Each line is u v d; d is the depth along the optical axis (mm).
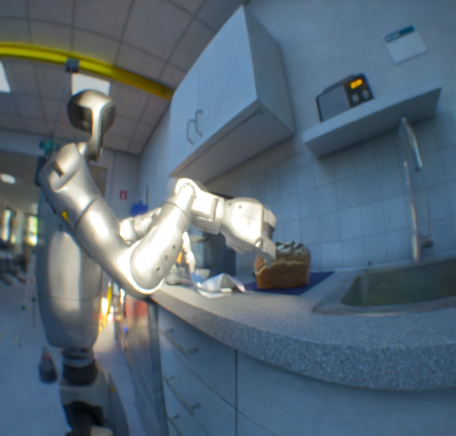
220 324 303
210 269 798
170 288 566
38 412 511
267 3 1033
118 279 234
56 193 186
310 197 775
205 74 1008
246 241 339
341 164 657
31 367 854
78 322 244
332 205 685
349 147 627
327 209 704
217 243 886
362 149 579
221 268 847
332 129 554
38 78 1342
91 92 332
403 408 82
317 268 718
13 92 1251
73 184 204
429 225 312
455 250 237
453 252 237
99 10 1043
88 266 274
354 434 122
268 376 253
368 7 466
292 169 862
